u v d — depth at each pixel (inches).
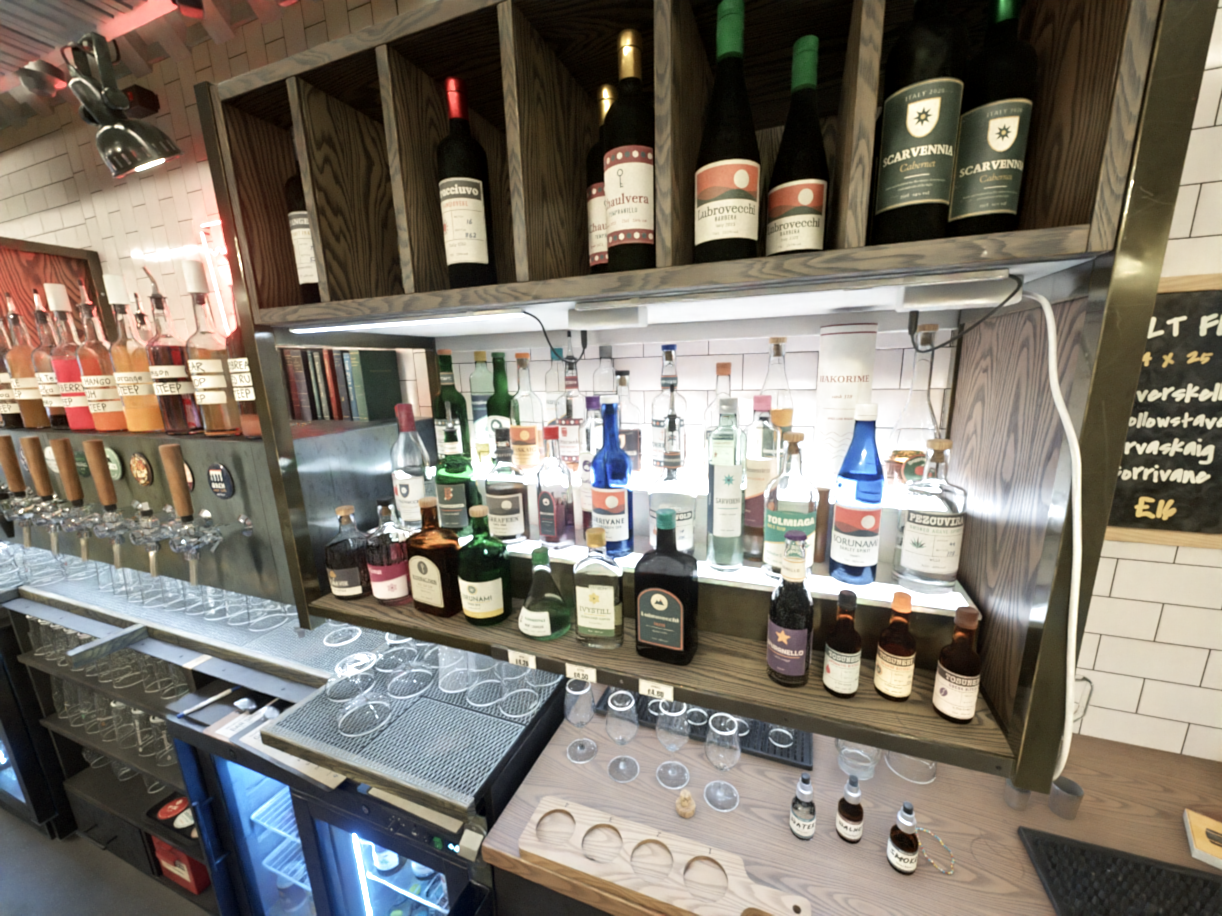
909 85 19.17
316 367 51.79
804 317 36.84
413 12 24.21
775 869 27.92
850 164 19.13
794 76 24.88
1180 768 33.91
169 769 55.36
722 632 32.32
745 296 22.96
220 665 47.49
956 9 23.89
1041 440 21.77
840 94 31.05
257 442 36.69
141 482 43.75
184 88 56.27
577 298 25.11
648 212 24.64
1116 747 35.86
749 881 26.59
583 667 29.21
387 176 34.10
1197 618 33.20
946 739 22.96
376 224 33.46
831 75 29.15
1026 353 23.73
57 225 71.34
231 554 41.66
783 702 25.76
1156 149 15.85
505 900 31.49
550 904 29.94
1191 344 30.09
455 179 27.16
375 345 42.93
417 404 54.03
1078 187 17.86
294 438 38.37
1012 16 20.43
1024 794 30.63
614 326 28.16
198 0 26.38
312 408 52.54
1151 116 15.73
